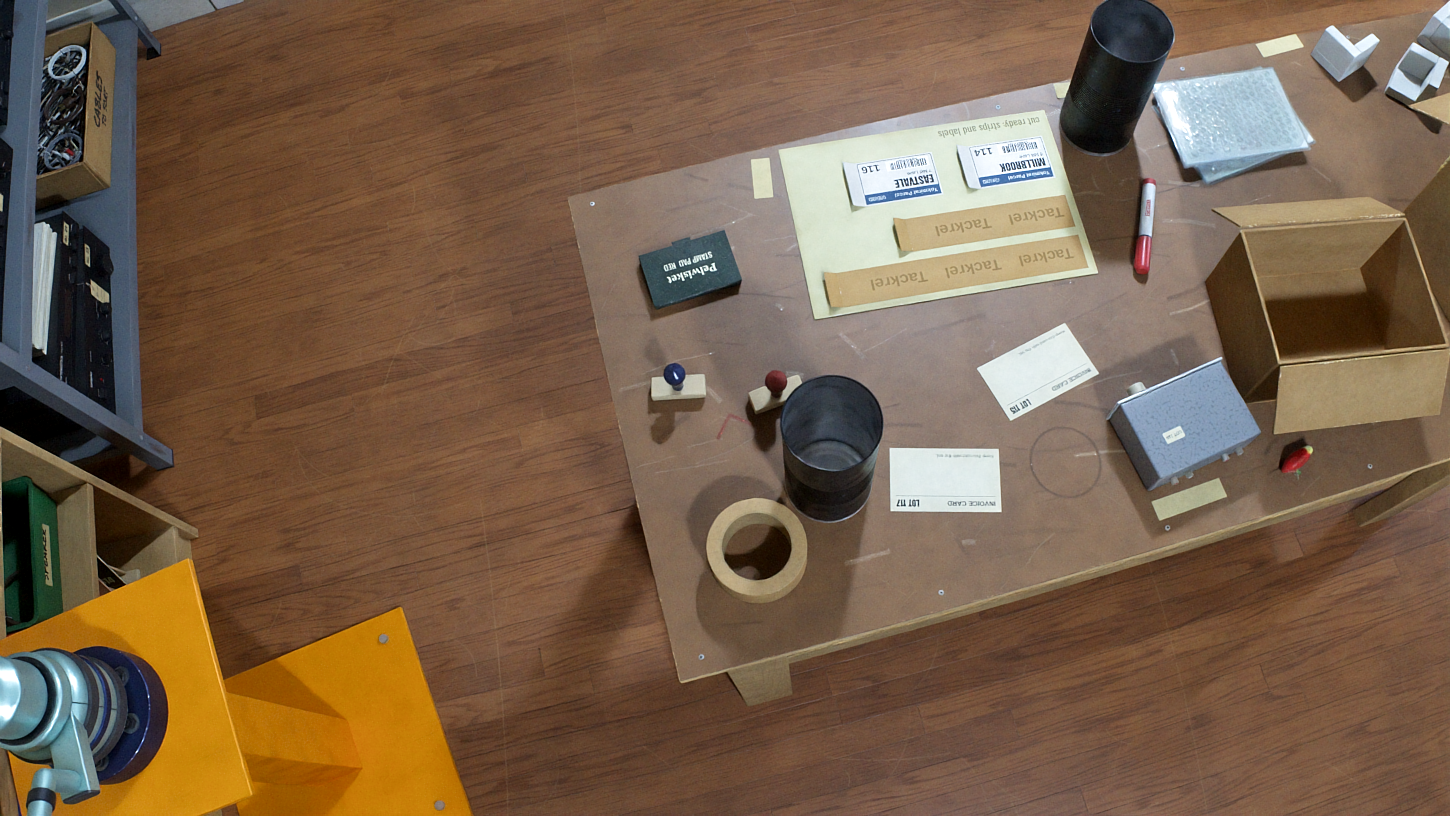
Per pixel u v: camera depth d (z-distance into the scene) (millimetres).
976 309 1337
